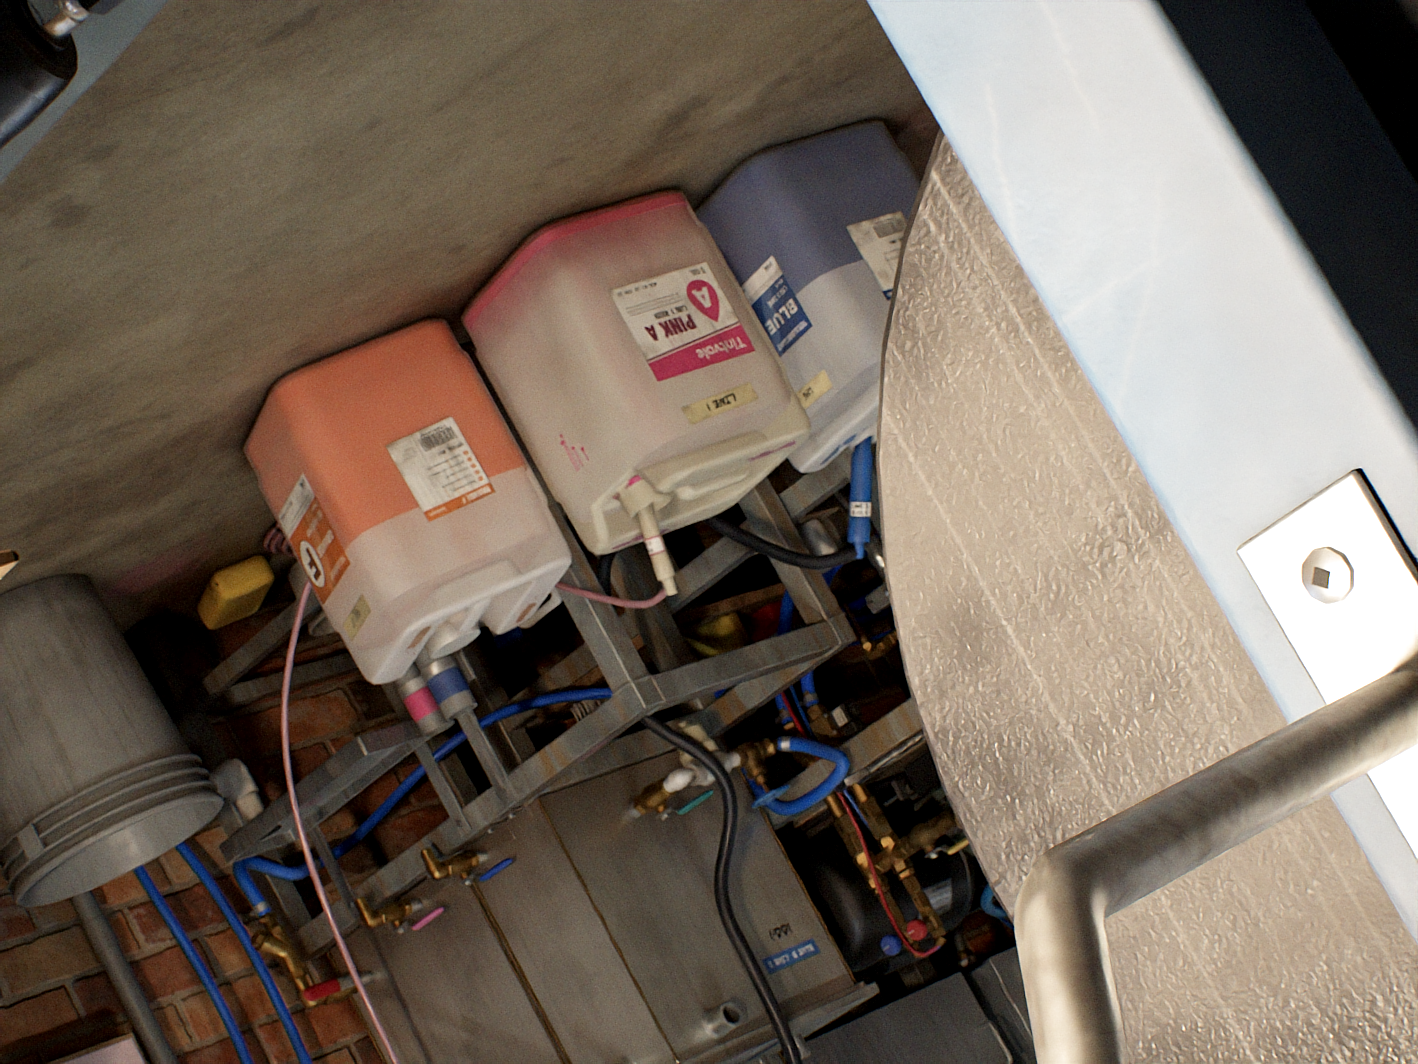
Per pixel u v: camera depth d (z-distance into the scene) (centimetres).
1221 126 48.9
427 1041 528.9
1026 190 50.9
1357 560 48.4
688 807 509.1
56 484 464.4
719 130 466.5
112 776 490.1
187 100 369.6
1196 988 57.7
